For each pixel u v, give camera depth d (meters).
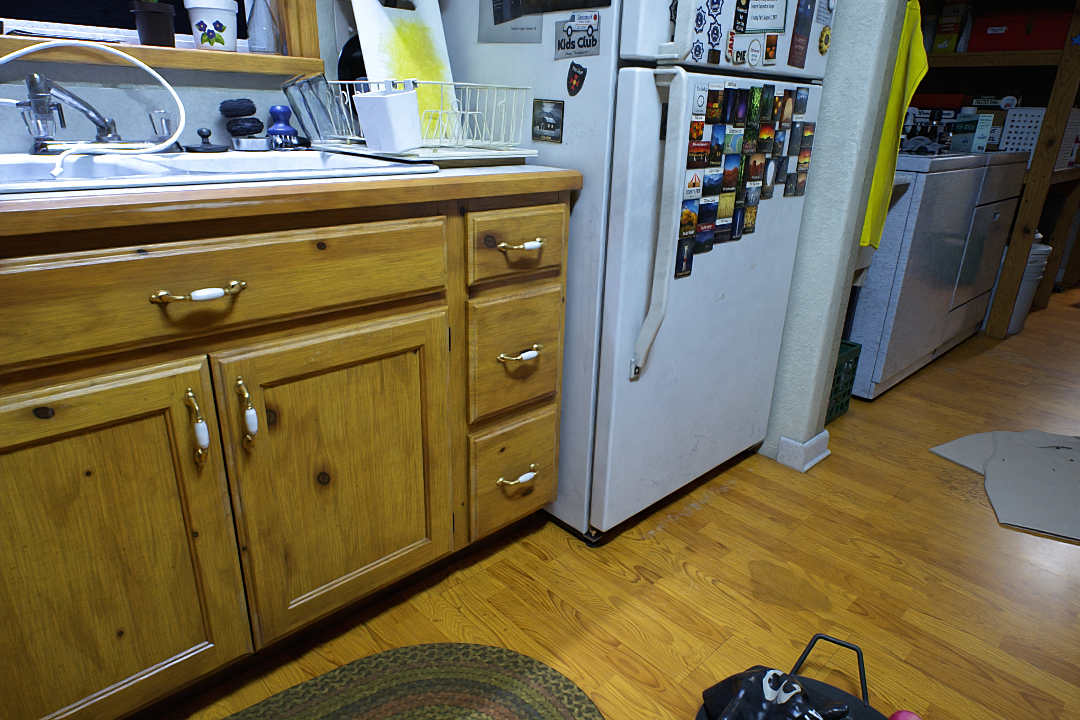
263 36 1.570
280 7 1.517
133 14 1.328
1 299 0.800
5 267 0.799
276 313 1.040
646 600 1.518
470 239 1.269
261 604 1.166
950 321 3.000
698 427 1.817
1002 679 1.335
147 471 0.980
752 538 1.753
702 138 1.463
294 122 1.575
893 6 1.674
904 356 2.662
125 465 0.957
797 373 2.031
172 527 1.029
